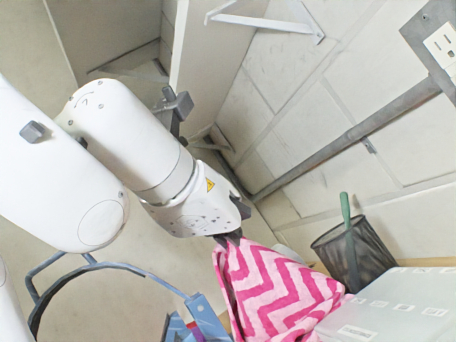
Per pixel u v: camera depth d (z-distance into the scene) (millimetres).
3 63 1263
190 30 577
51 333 1129
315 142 760
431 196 573
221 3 560
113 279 1178
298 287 609
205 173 512
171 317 779
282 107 796
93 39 1002
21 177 320
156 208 533
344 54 570
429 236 624
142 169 450
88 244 377
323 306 573
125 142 422
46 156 327
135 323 1162
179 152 485
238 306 642
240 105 960
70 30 921
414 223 638
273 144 921
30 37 1291
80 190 350
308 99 705
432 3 367
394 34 480
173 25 1055
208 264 1221
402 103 492
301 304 611
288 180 904
